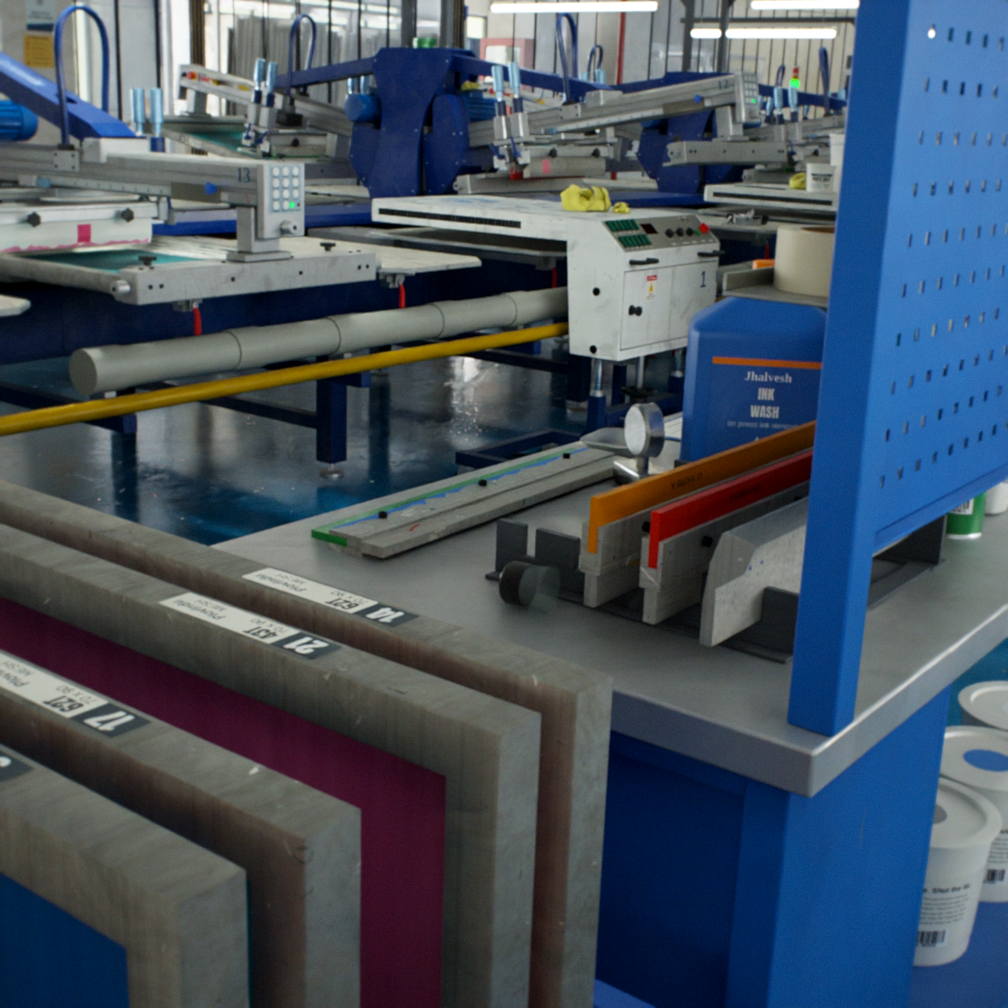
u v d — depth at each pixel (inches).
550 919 34.83
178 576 41.34
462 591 52.67
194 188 131.27
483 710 31.73
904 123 36.67
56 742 30.56
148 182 135.90
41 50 386.36
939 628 50.69
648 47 626.18
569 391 243.29
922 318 43.48
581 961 35.60
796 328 63.16
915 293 42.61
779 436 57.54
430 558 56.36
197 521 173.40
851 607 40.40
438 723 31.64
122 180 138.26
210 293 126.38
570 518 62.61
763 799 43.20
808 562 40.62
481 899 31.92
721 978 47.62
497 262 212.30
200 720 39.67
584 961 35.73
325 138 251.49
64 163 142.35
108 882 24.84
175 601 37.77
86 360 122.73
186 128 263.14
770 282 45.75
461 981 32.89
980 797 78.54
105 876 24.86
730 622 45.92
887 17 36.06
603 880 50.01
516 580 50.21
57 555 41.19
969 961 76.56
